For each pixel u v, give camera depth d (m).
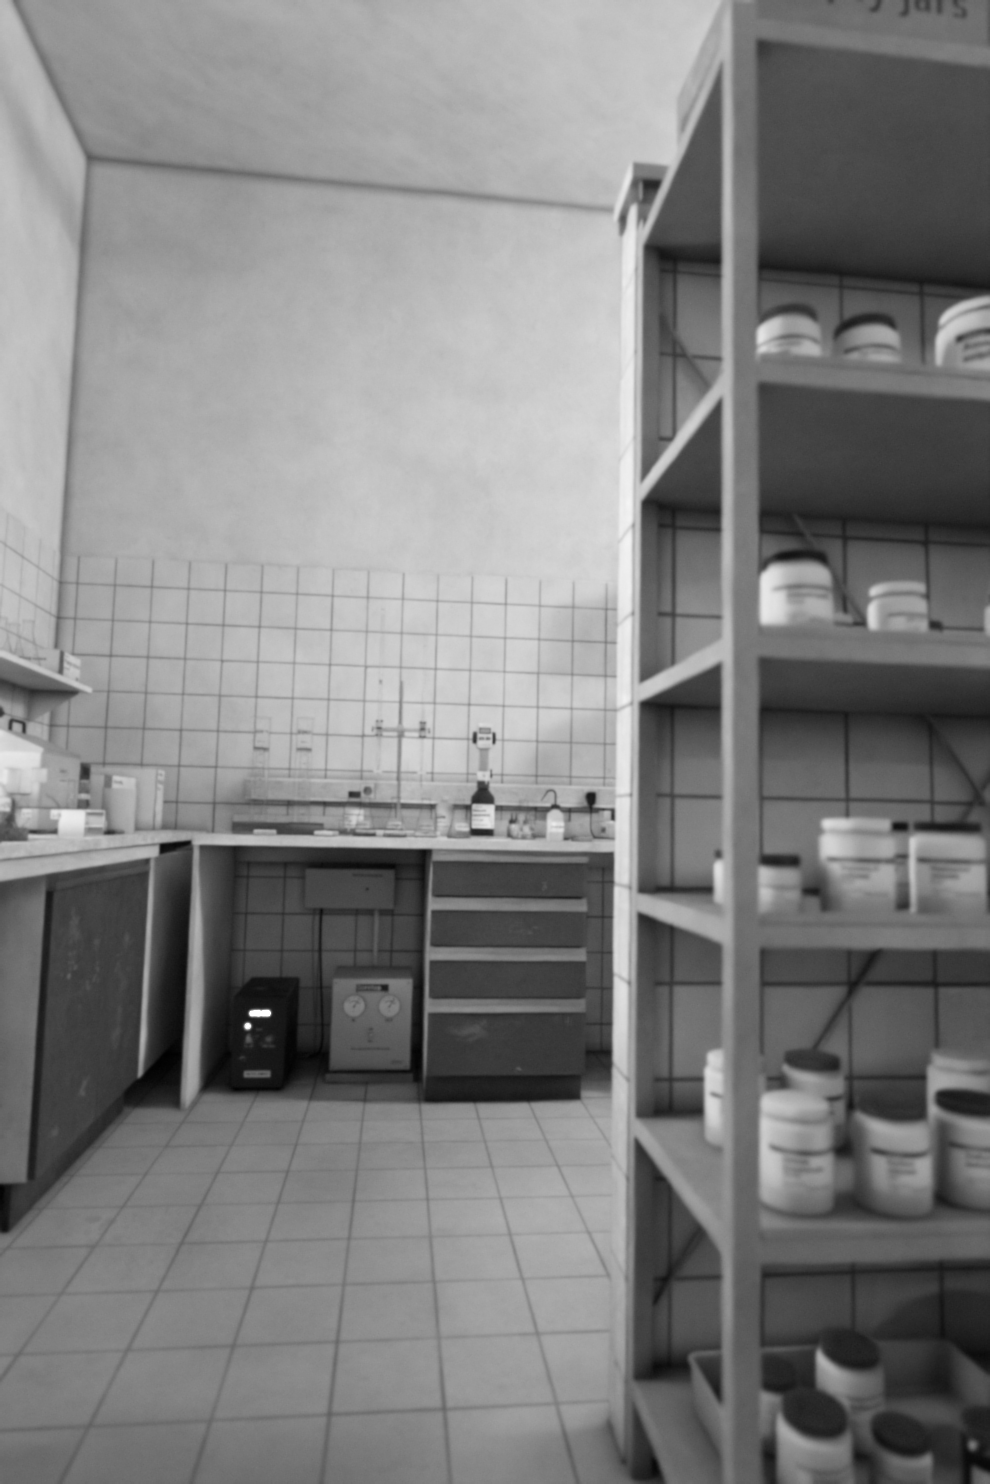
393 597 3.931
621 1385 1.409
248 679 3.831
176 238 3.969
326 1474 1.343
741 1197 0.990
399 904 3.821
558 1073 3.125
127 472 3.857
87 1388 1.530
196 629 3.825
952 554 1.572
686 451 1.279
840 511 1.507
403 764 3.874
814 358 1.087
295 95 3.583
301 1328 1.724
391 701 3.892
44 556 3.609
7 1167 2.097
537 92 3.541
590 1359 1.645
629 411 1.561
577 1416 1.487
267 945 3.746
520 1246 2.077
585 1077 3.465
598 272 4.178
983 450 1.254
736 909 1.017
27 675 3.124
